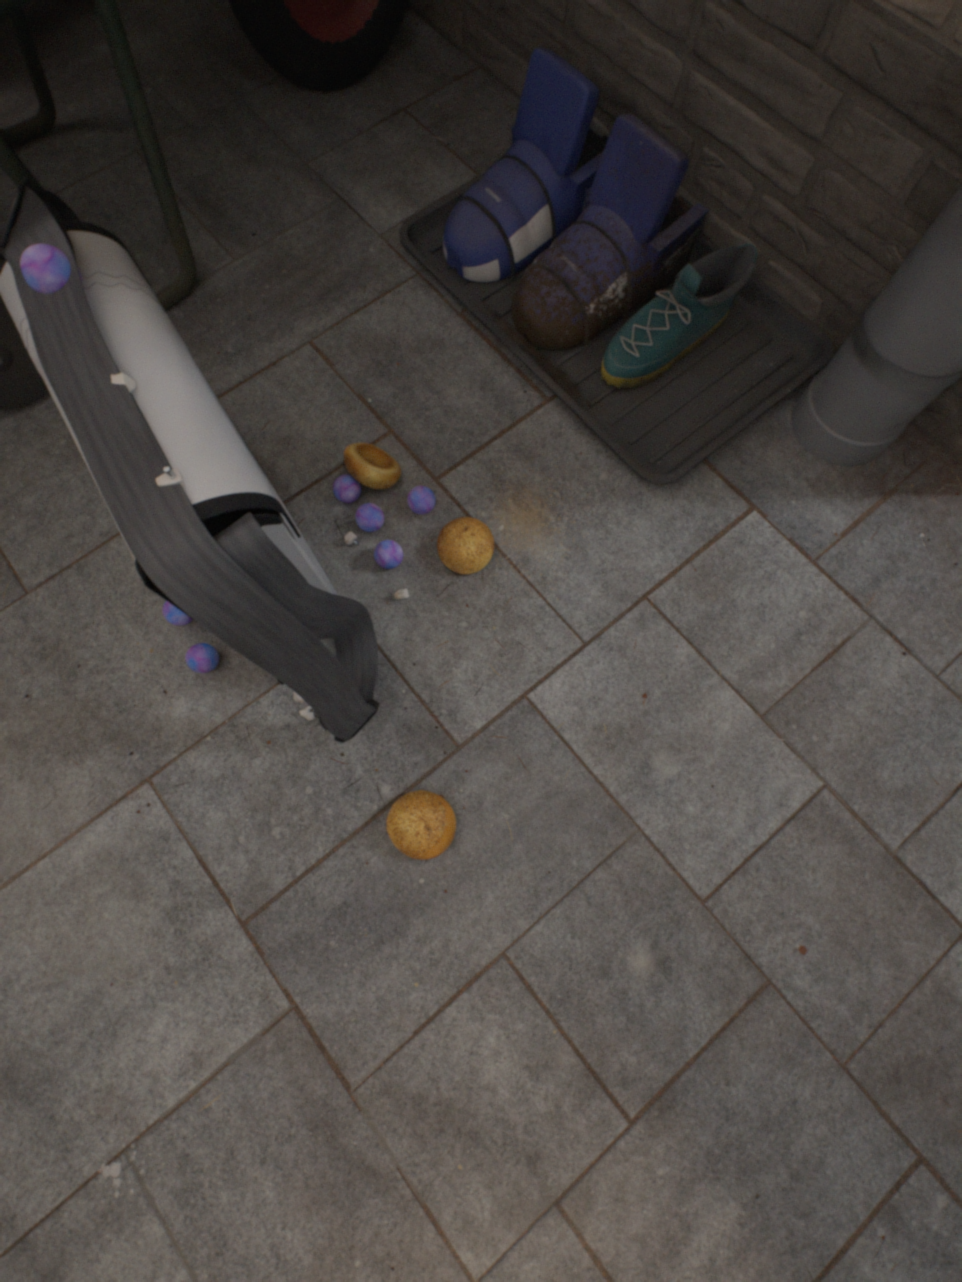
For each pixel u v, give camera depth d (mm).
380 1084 585
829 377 718
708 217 845
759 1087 583
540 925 625
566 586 734
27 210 411
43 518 763
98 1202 558
